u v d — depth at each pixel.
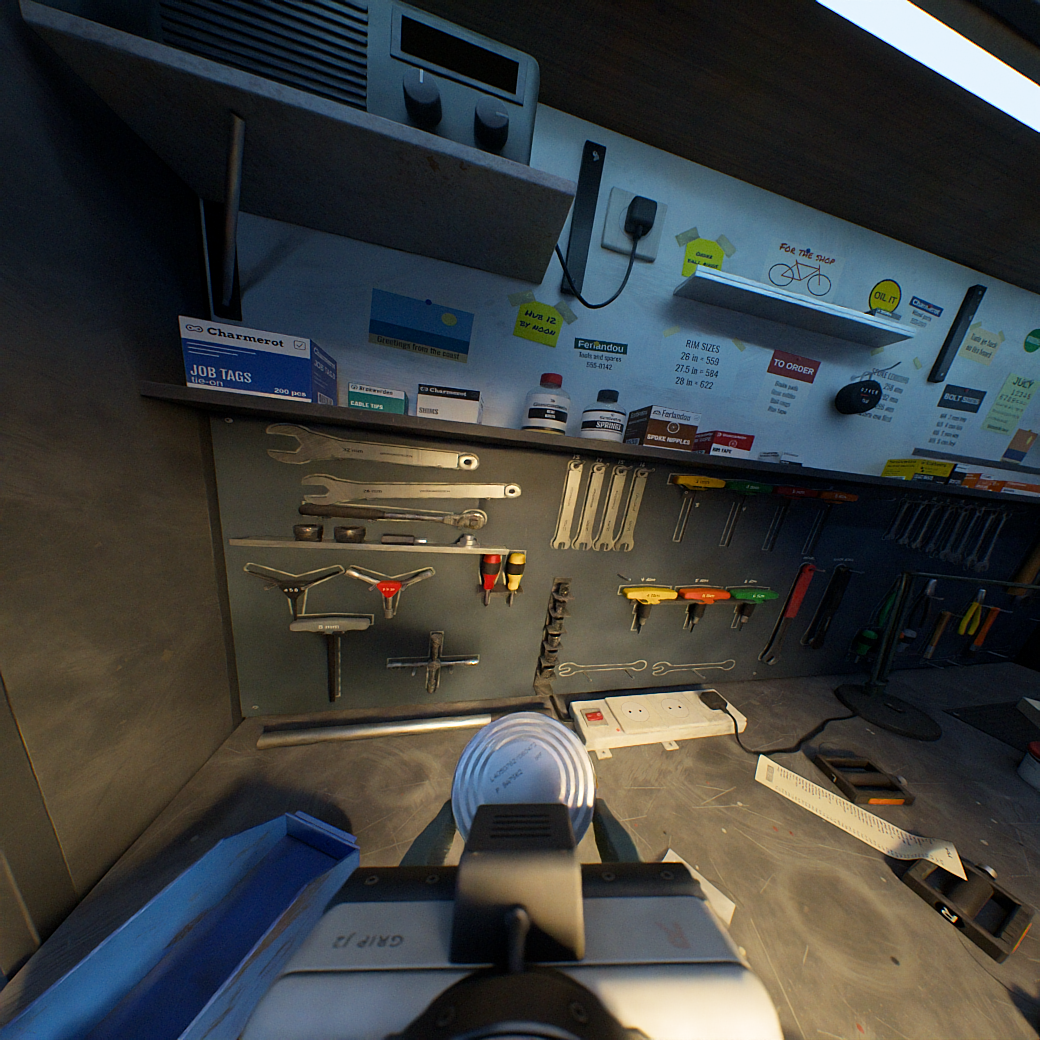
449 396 0.382
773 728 0.609
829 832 0.427
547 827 0.096
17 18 0.207
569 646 0.604
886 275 0.535
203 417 0.381
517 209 0.312
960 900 0.350
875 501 0.660
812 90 0.342
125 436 0.298
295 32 0.245
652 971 0.071
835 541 0.670
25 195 0.219
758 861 0.385
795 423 0.583
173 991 0.253
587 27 0.311
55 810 0.274
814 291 0.516
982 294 0.572
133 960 0.248
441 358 0.434
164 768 0.379
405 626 0.521
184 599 0.382
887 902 0.357
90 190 0.254
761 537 0.624
